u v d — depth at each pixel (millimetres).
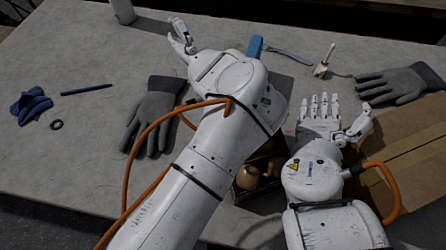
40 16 868
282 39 795
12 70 729
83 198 527
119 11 792
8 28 1051
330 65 732
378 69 722
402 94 644
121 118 636
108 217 512
